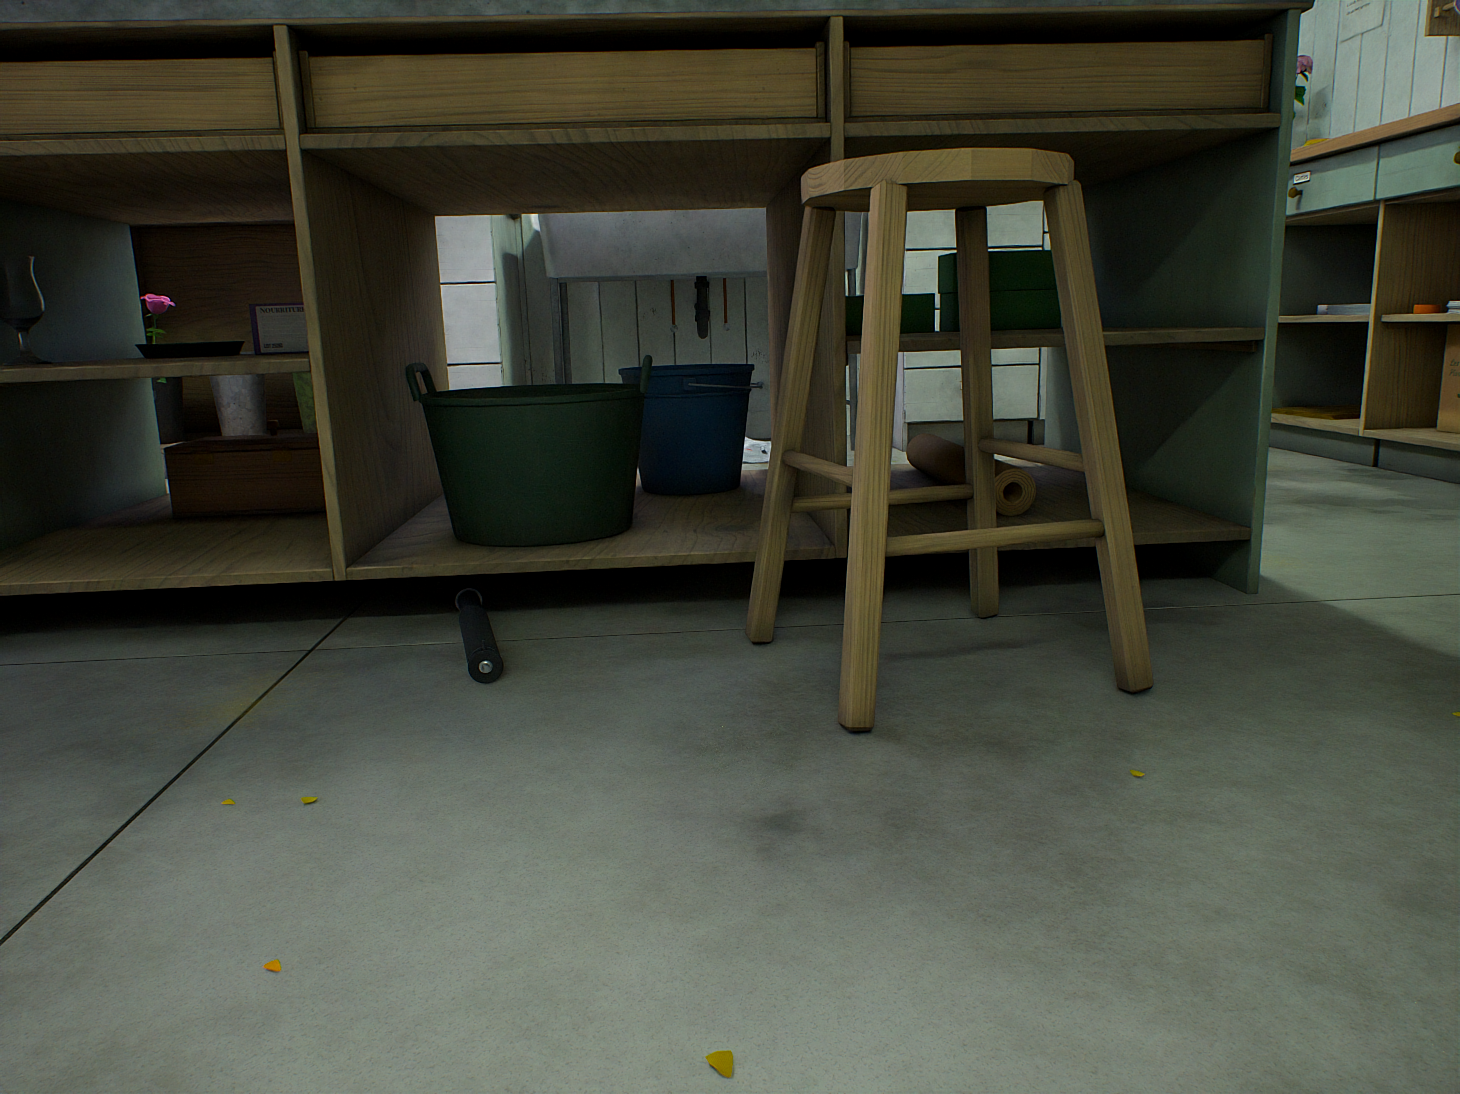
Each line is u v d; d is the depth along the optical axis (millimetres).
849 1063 654
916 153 1126
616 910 835
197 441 2174
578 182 1897
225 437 2244
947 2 1487
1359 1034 666
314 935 814
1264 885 841
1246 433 1677
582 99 1512
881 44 1644
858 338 1778
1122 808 979
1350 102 3739
